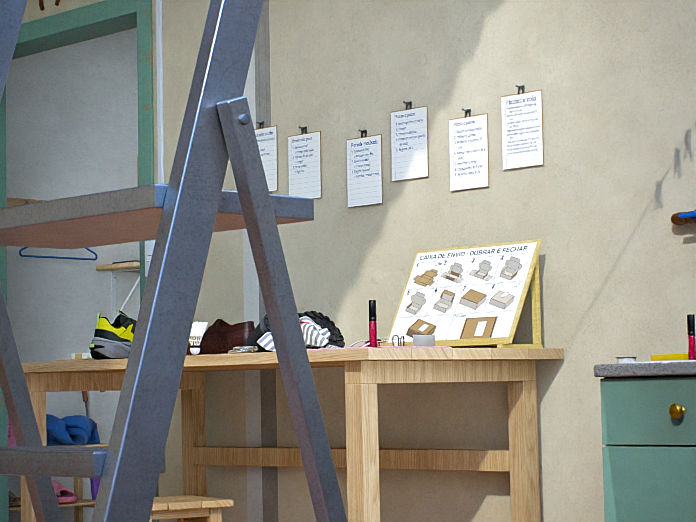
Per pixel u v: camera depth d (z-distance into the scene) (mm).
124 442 1449
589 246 4461
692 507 3831
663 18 4329
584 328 4462
